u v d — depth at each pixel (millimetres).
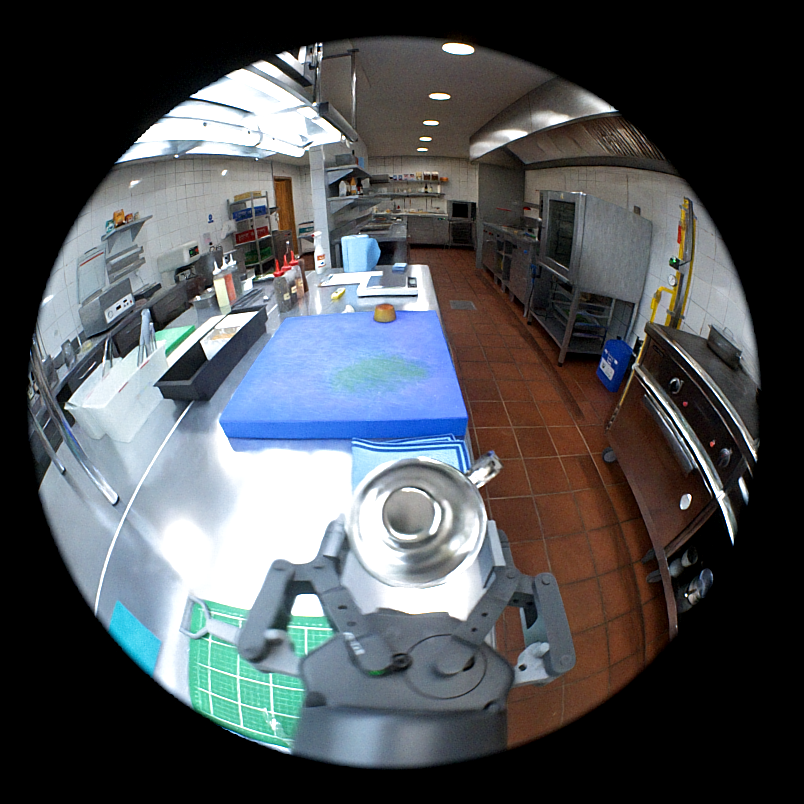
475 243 6358
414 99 1796
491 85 1203
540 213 2207
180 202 2263
